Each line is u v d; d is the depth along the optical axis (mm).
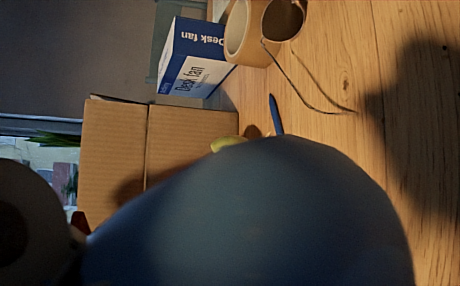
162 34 1073
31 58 1188
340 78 260
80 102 1255
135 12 1390
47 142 1141
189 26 485
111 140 407
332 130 268
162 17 1065
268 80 397
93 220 378
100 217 383
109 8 1344
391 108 204
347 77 251
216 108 610
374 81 221
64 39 1252
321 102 286
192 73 541
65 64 1244
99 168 394
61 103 1223
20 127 1229
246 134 456
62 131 1274
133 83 1352
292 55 342
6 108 1128
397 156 196
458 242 145
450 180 155
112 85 1315
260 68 423
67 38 1257
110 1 1349
